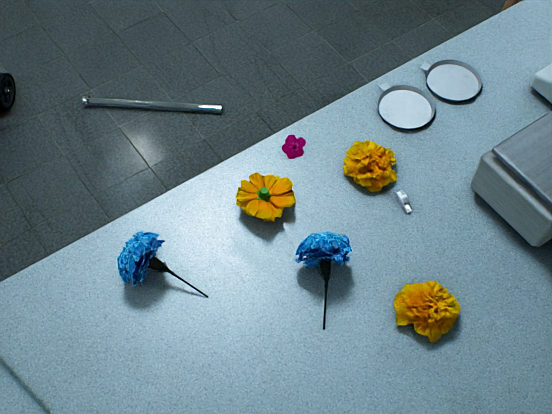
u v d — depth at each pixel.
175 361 0.970
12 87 2.371
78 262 1.050
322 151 1.170
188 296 1.023
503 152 1.030
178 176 2.237
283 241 1.076
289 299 1.023
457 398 0.948
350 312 1.014
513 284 1.043
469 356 0.981
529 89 1.253
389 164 1.131
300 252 1.007
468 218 1.104
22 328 0.992
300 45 2.561
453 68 1.276
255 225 1.090
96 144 2.301
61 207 2.167
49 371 0.959
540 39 1.322
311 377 0.961
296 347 0.984
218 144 2.309
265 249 1.068
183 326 0.998
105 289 1.027
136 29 2.592
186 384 0.953
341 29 2.609
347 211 1.107
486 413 0.938
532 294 1.034
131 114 2.372
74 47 2.537
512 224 1.070
